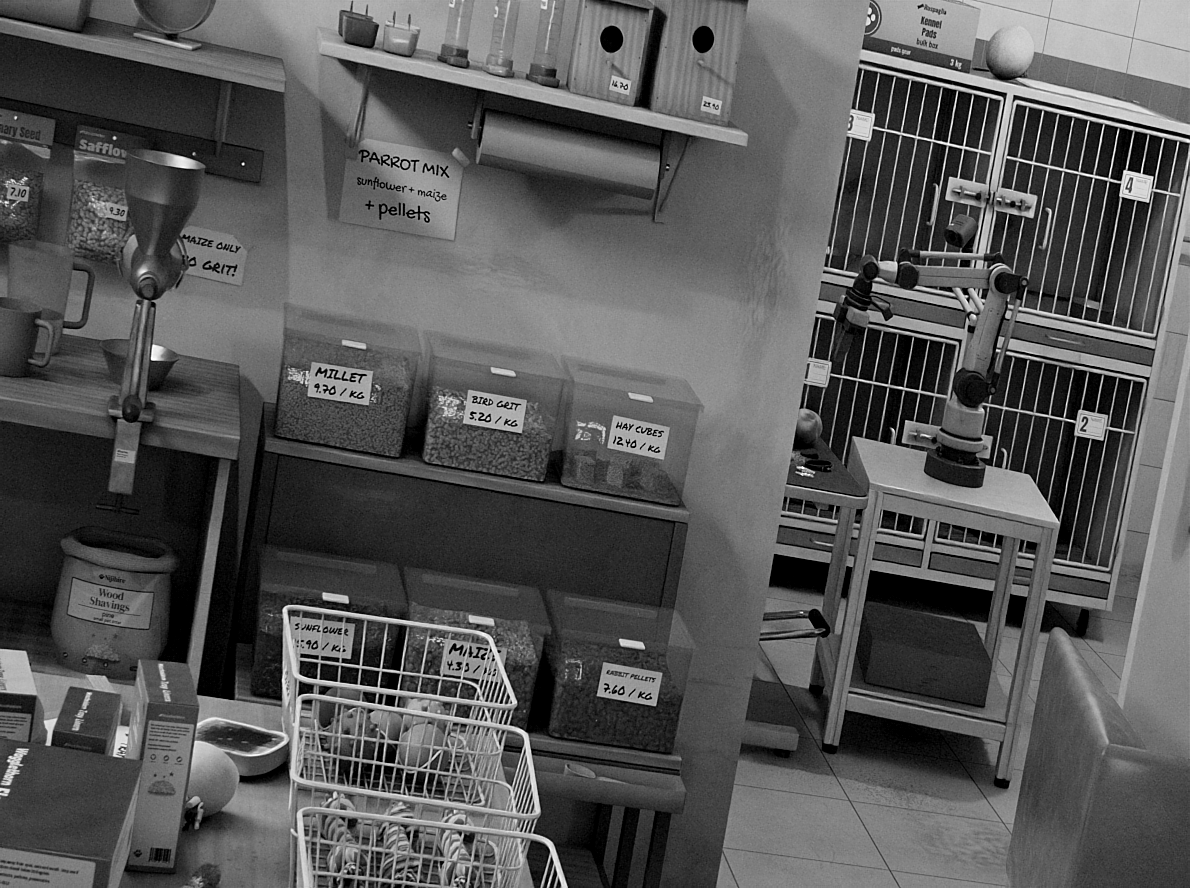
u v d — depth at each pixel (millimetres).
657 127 4552
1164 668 5204
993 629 6982
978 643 6757
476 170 4725
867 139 7663
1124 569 8825
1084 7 8427
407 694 3115
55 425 4112
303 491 4470
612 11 4543
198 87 4576
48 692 3246
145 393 4158
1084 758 4403
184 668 2898
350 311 4714
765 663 7121
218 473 4230
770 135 4851
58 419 4112
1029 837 4786
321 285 4692
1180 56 8541
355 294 4710
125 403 4024
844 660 6485
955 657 6587
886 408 8473
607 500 4605
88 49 4232
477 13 4674
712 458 4936
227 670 4739
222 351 4669
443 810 3074
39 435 4596
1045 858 4590
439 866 2998
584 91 4557
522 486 4561
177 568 4699
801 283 4918
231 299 4656
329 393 4463
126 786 2559
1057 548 8332
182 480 4673
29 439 4593
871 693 6519
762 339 4919
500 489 4552
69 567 4344
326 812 2712
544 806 4978
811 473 6248
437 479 4521
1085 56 8458
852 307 6542
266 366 4694
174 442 4164
